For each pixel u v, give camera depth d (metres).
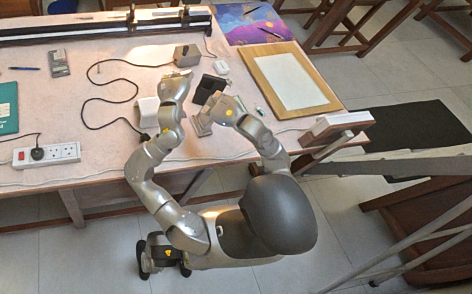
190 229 0.616
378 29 2.863
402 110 2.256
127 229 1.655
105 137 1.026
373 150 2.029
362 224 1.724
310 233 0.458
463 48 2.747
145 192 0.691
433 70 2.545
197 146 1.020
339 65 2.531
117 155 0.987
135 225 1.670
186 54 1.193
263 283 1.520
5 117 1.042
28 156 0.928
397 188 1.870
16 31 1.218
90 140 1.016
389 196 1.594
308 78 1.205
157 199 0.670
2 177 0.923
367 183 1.881
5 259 1.537
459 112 2.272
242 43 1.341
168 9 1.481
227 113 0.755
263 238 0.483
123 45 1.307
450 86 2.438
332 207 1.777
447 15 3.062
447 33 2.875
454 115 2.248
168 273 1.531
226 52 1.311
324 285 1.526
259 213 0.492
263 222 0.482
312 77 1.210
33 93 1.127
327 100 1.138
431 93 2.380
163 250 0.966
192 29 1.343
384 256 1.071
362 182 1.884
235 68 1.254
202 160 0.988
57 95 1.126
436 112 2.258
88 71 1.206
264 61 1.253
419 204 1.482
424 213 1.463
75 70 1.206
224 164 0.994
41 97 1.117
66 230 1.638
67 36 1.261
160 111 0.672
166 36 1.357
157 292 1.478
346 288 1.523
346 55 2.613
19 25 1.360
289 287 1.514
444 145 2.079
